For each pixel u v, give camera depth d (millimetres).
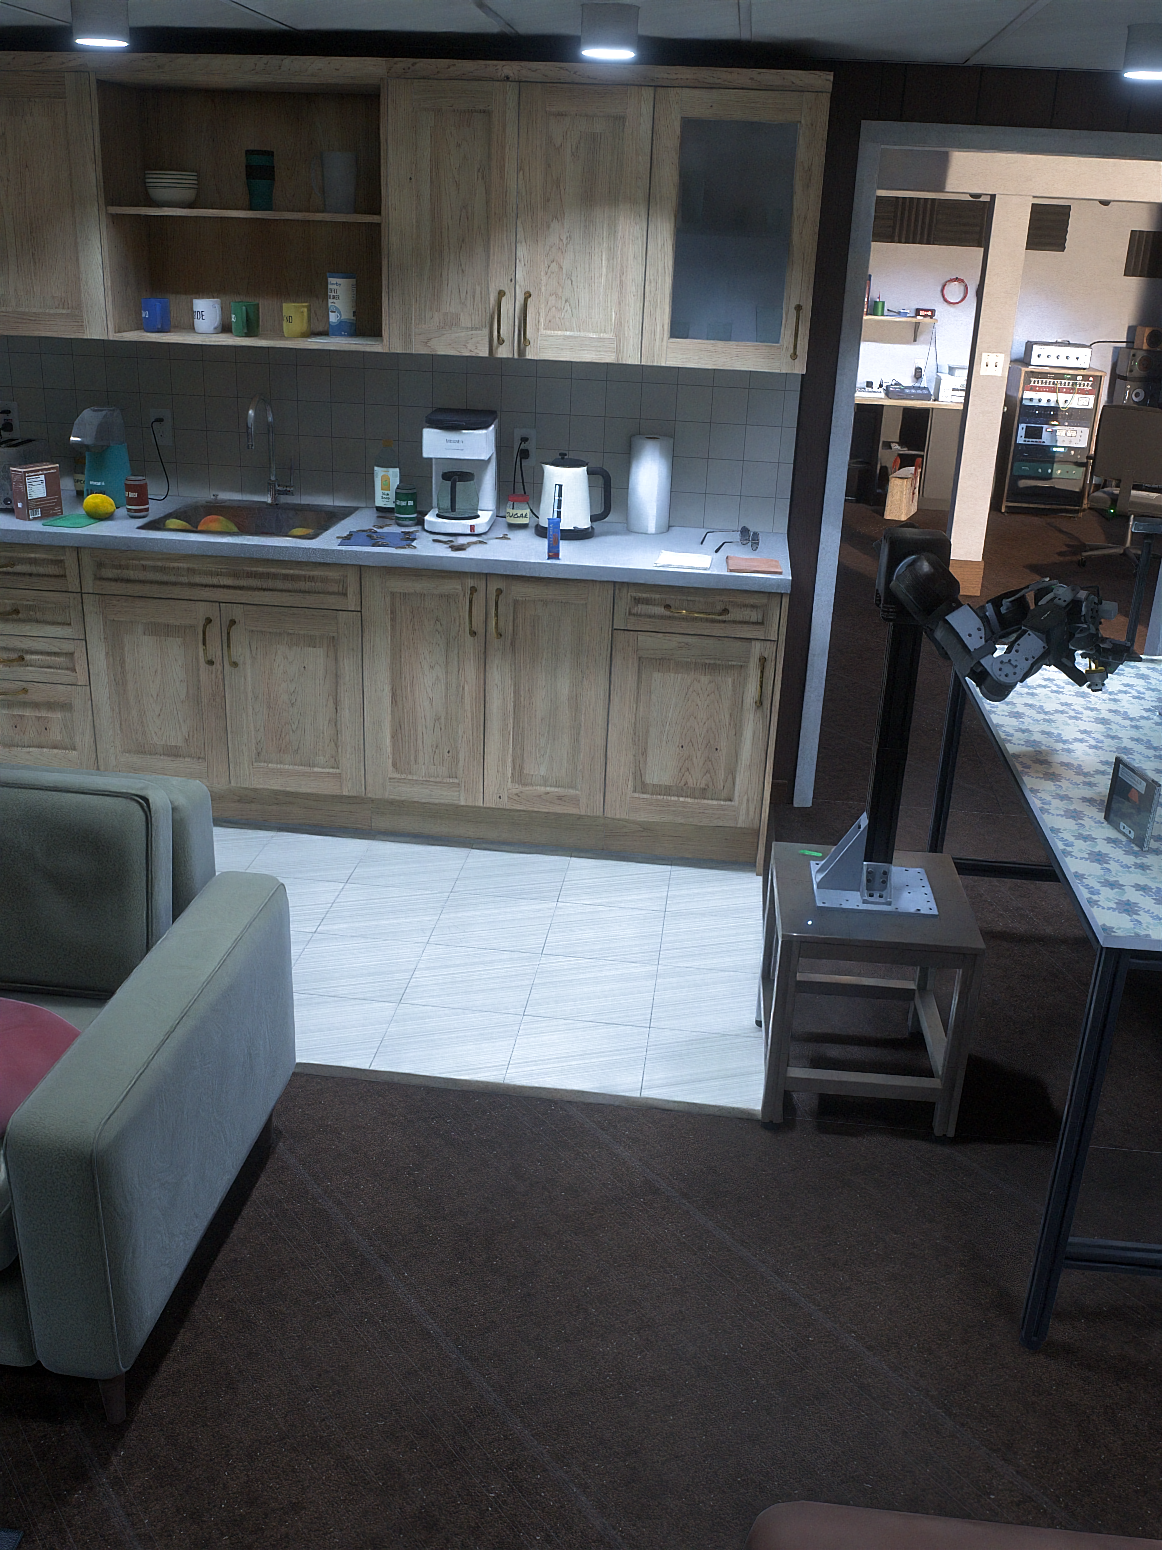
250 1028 2435
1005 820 4536
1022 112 3769
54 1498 1986
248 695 4043
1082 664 3377
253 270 4132
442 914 3758
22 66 3717
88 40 3254
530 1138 2845
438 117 3657
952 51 3516
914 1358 2316
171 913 2482
